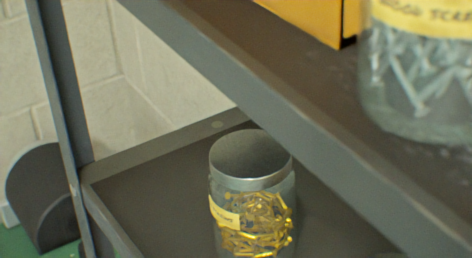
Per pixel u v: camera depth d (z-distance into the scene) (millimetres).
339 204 842
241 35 453
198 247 803
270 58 432
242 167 716
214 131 957
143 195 871
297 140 404
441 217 327
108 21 1676
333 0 421
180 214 844
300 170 890
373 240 797
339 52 433
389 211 353
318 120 385
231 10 477
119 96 1784
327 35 437
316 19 440
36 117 1701
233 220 732
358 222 819
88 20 1650
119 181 892
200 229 824
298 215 832
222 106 1353
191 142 942
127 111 1816
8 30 1568
